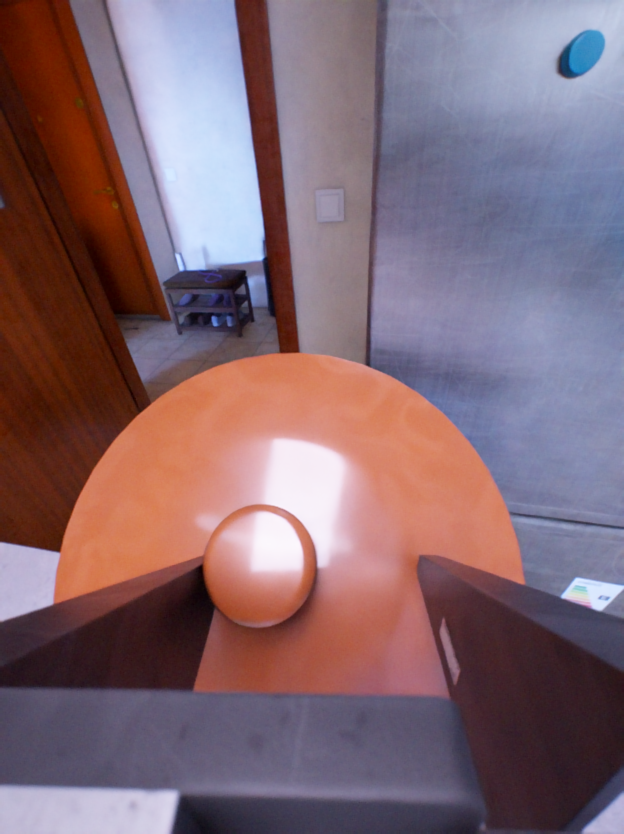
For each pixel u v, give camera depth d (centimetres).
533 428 54.4
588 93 32.3
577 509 62.1
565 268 40.8
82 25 225.2
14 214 114.6
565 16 29.9
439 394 54.4
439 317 47.3
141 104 268.8
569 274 41.1
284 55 87.6
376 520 14.0
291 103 92.8
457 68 33.1
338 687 12.3
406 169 38.5
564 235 39.0
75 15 220.2
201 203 302.0
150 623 8.0
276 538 11.1
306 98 91.6
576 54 30.0
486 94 33.7
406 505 14.4
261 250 314.6
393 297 47.1
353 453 15.1
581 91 32.3
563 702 5.1
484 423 55.8
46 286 126.8
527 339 46.5
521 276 42.3
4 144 110.4
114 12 240.7
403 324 49.0
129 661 7.1
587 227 38.1
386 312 48.5
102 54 241.0
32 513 126.8
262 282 332.3
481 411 54.6
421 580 12.8
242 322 304.7
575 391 49.4
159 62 251.4
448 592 9.9
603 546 66.2
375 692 12.4
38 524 129.3
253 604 10.5
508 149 35.7
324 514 14.1
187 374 255.1
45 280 126.3
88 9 228.4
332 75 87.8
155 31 241.9
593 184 35.9
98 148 261.6
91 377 148.9
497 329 46.6
